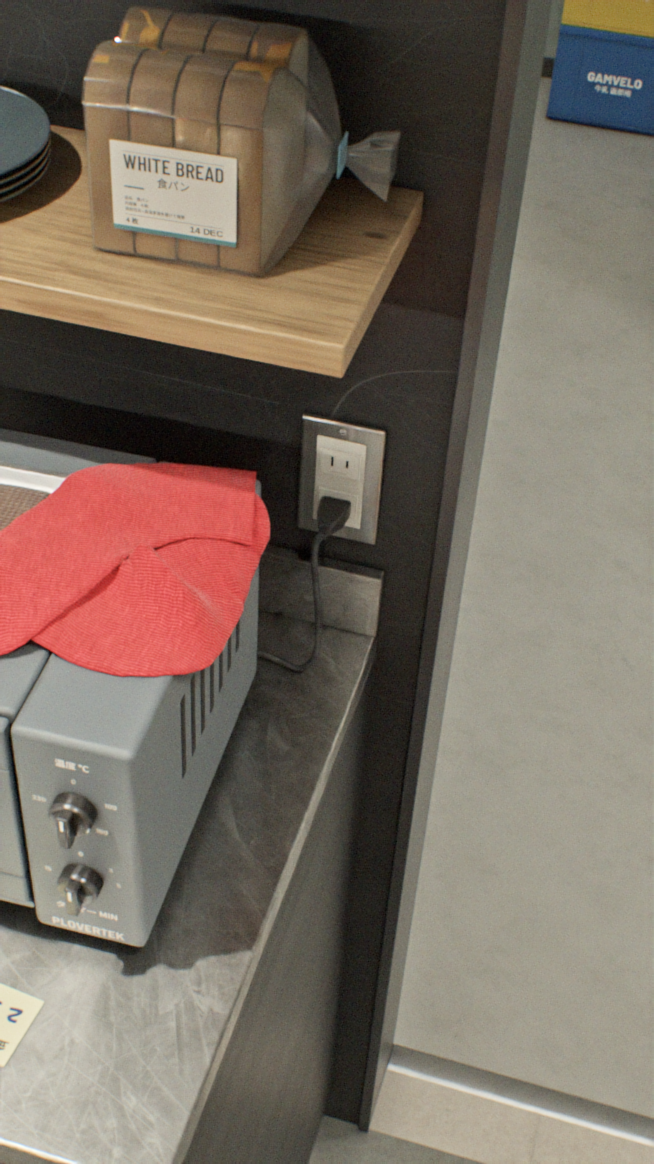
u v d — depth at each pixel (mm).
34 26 1054
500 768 2406
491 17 956
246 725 1248
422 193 1046
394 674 1377
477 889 2230
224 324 915
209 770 1149
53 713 939
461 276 1085
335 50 1001
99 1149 972
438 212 1057
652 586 2742
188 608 993
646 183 3893
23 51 1069
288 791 1198
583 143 4047
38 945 1083
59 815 940
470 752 2428
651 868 2272
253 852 1152
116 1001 1052
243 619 1158
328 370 915
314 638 1327
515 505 2898
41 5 1041
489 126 1004
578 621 2665
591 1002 2097
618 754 2438
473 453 1254
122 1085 1006
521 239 3653
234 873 1137
